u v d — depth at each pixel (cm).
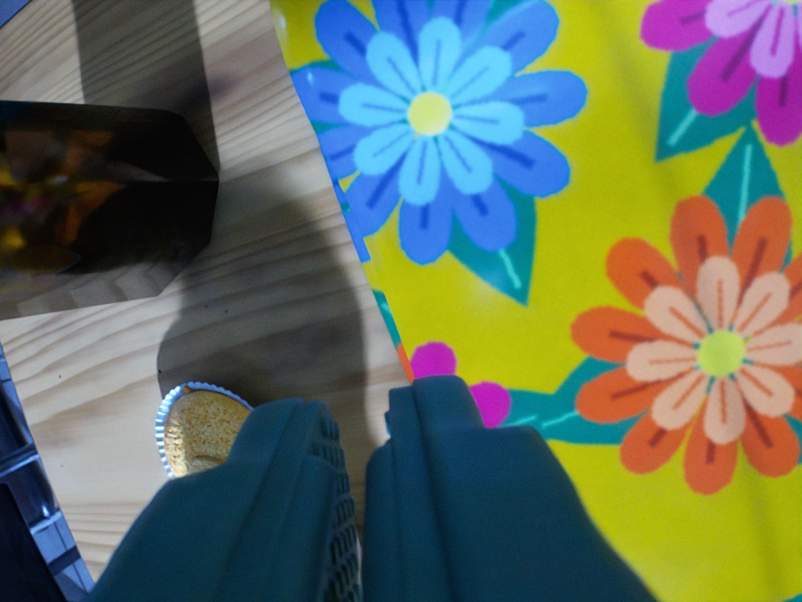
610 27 16.7
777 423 17.9
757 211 16.9
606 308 19.1
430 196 20.2
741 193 16.9
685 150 17.2
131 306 26.2
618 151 17.9
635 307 18.8
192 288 24.8
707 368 18.4
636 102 17.4
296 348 23.7
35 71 25.7
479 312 20.6
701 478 19.2
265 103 21.9
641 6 16.2
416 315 21.4
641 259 18.4
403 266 21.1
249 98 22.1
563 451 20.6
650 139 17.5
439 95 19.0
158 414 25.4
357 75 19.3
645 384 19.2
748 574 19.2
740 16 15.5
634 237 18.3
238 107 22.3
